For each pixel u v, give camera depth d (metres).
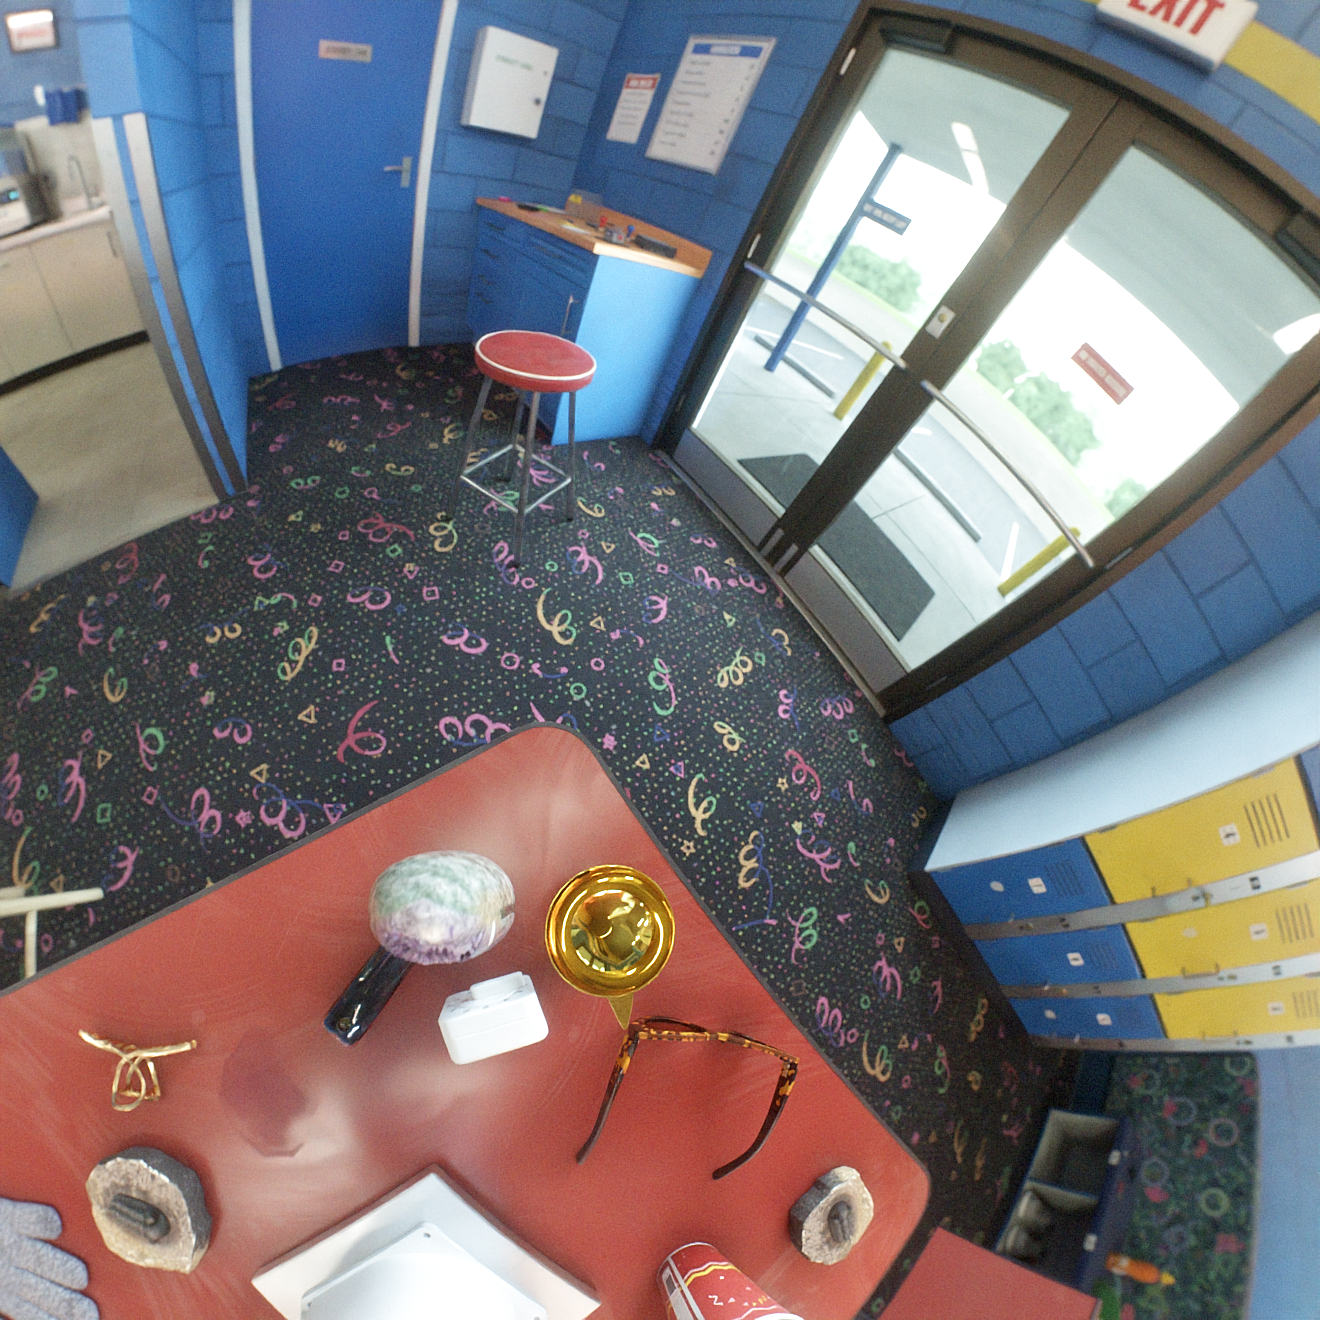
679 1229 0.150
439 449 1.533
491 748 0.332
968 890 1.006
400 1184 0.125
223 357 0.933
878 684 1.592
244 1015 0.151
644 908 0.265
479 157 1.202
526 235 1.285
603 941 0.253
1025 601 1.021
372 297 1.545
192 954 0.154
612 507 1.679
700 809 1.135
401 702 0.997
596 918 0.262
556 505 1.576
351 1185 0.112
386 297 1.596
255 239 0.915
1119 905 0.594
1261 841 0.290
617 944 0.253
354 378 1.623
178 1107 0.088
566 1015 0.239
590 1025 0.240
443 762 0.963
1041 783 0.975
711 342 1.542
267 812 0.721
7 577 0.491
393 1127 0.150
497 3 0.560
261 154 0.650
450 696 1.057
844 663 1.674
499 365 0.849
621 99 1.078
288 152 0.714
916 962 1.053
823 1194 0.170
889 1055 0.847
